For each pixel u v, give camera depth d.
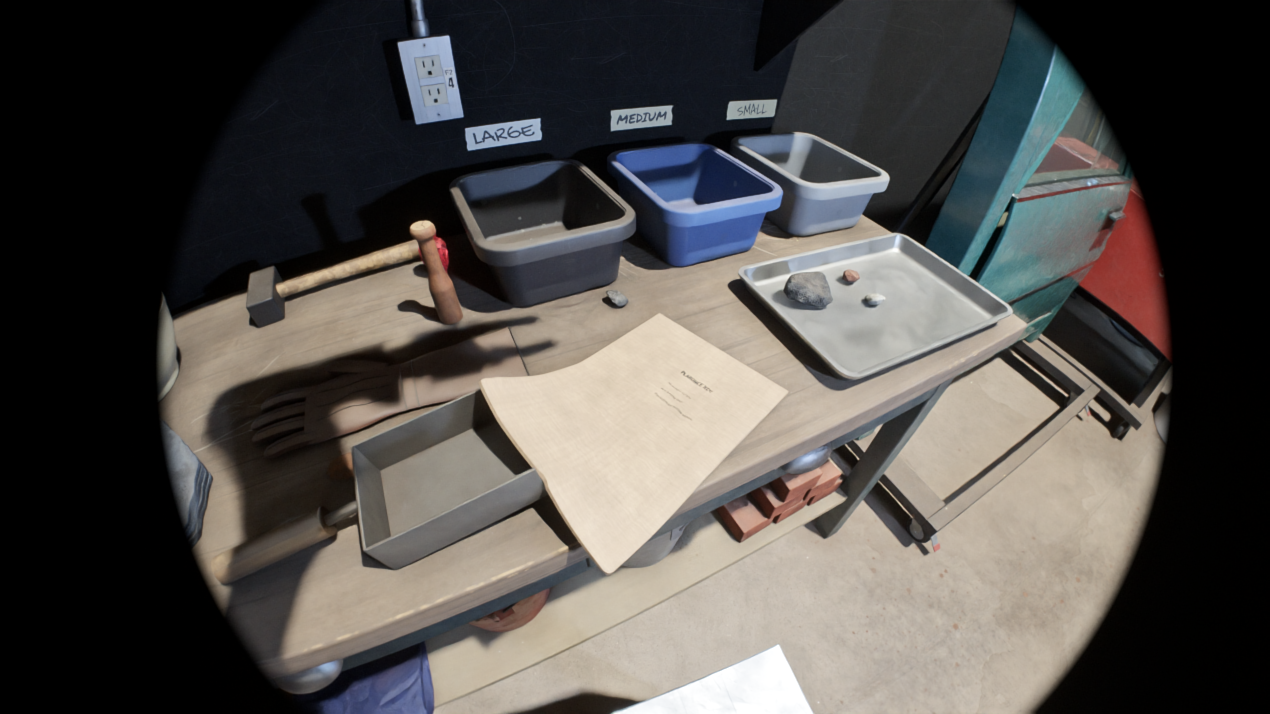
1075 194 0.906
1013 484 1.363
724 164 0.784
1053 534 1.231
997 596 1.099
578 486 0.393
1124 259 1.330
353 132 0.600
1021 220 0.821
